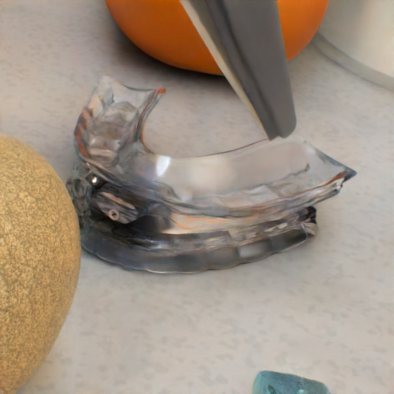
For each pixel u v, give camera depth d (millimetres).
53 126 275
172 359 206
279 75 93
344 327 223
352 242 251
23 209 167
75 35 324
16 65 301
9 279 160
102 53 316
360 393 206
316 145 288
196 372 204
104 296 219
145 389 198
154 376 201
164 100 297
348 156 286
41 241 168
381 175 280
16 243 163
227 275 232
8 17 327
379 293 235
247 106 101
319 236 251
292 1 290
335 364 212
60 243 173
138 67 312
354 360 214
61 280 174
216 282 229
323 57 339
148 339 210
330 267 241
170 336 212
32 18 329
